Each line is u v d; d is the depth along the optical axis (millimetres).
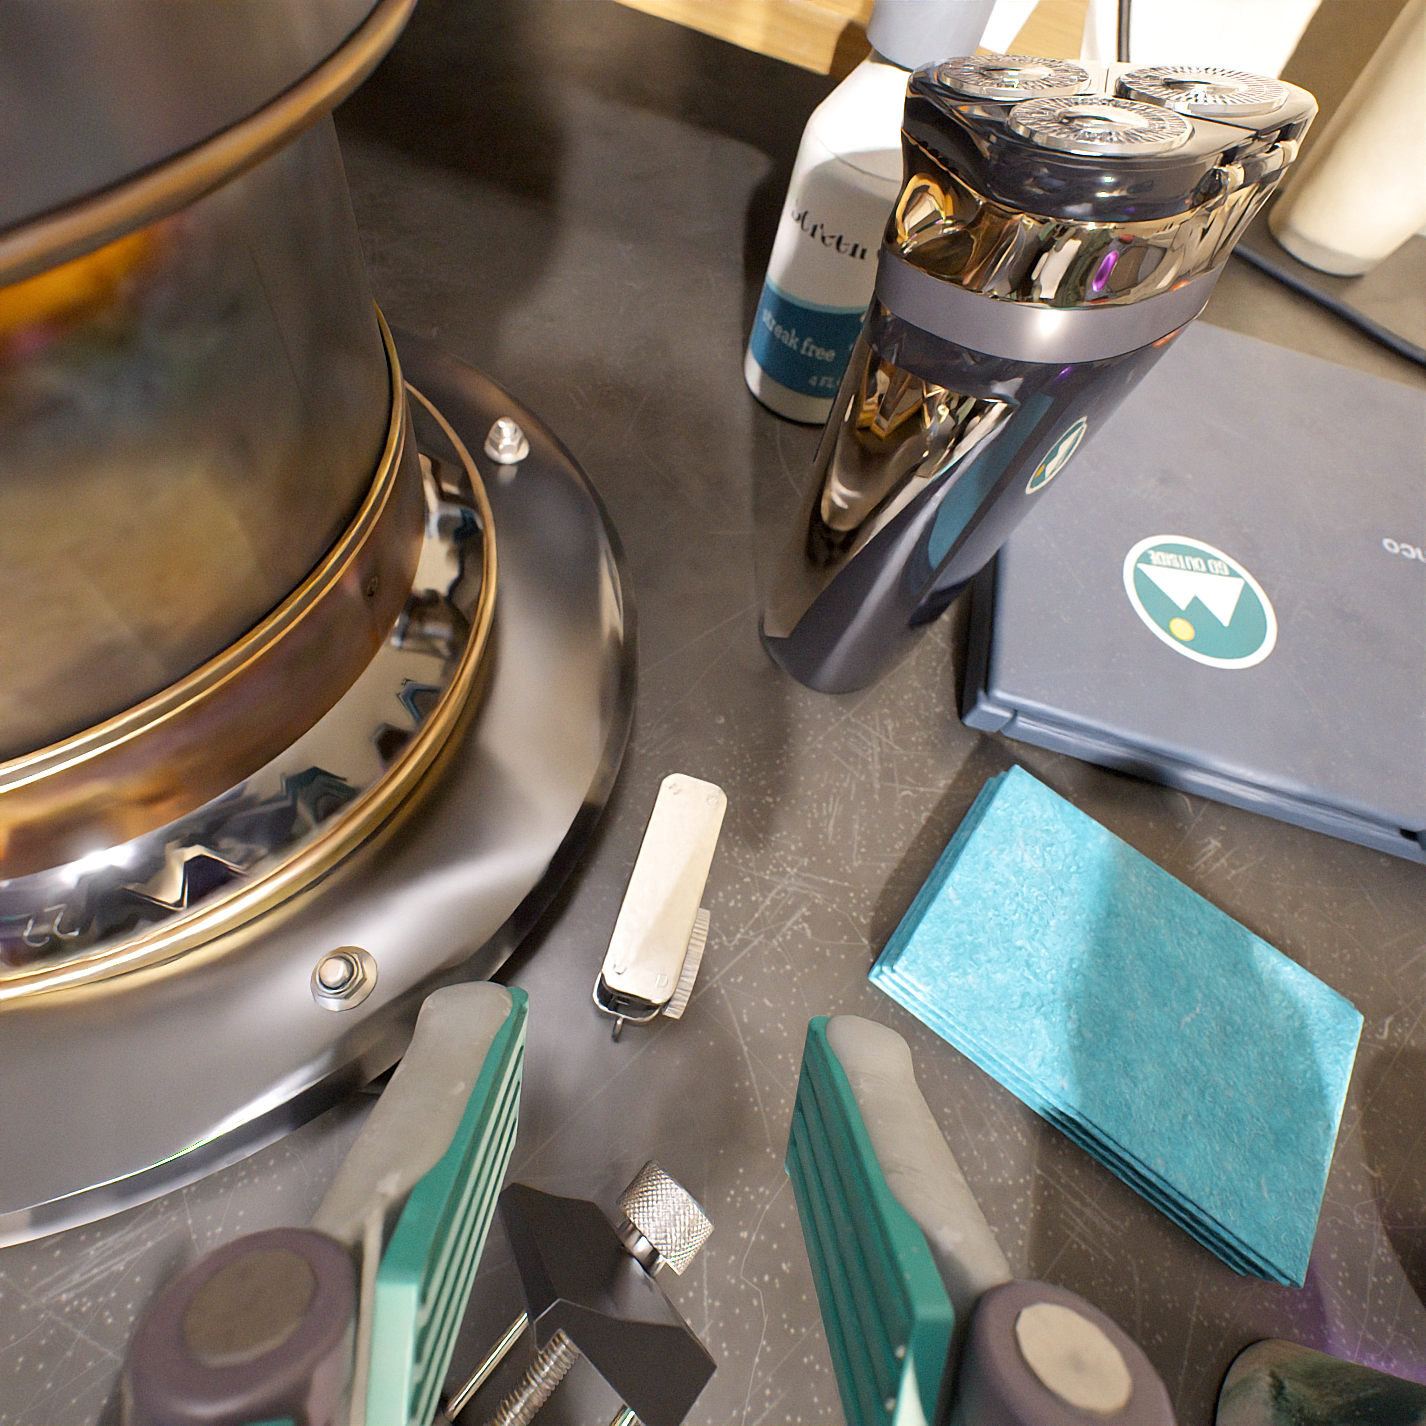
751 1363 147
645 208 319
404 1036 146
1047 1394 60
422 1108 81
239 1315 58
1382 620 243
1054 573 229
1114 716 208
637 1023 166
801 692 220
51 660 91
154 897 127
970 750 220
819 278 225
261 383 93
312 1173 149
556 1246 117
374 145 309
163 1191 131
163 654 102
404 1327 65
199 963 144
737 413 270
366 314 119
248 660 113
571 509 209
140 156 54
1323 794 208
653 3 234
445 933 153
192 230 76
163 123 55
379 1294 64
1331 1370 145
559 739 177
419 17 361
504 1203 141
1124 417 271
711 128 358
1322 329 363
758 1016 177
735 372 280
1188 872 213
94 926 124
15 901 119
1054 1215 167
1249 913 210
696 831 157
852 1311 80
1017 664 210
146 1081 134
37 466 75
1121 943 185
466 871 160
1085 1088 167
